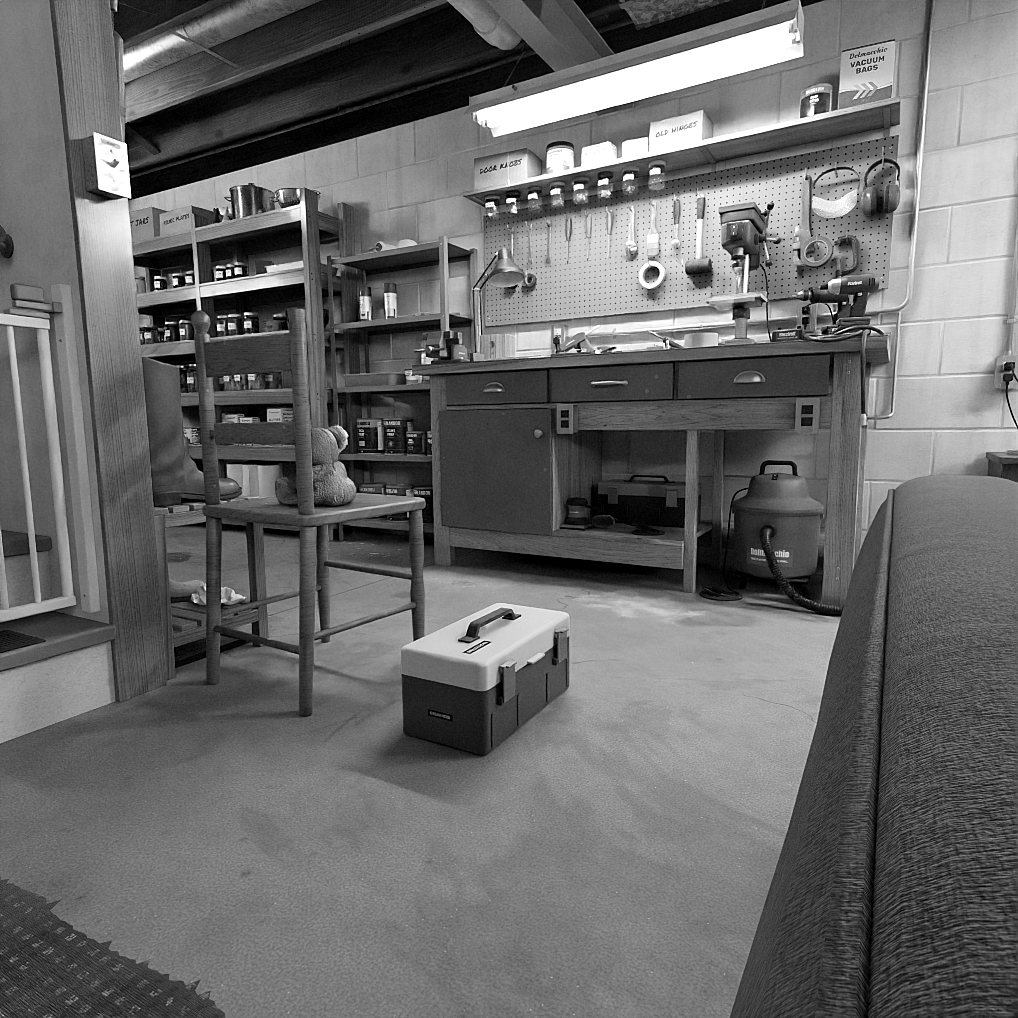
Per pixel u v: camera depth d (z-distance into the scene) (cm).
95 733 143.3
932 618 17.6
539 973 79.9
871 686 15.2
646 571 289.9
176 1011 75.3
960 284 246.1
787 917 10.1
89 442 153.4
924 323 252.7
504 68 337.2
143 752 134.6
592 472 309.2
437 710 134.4
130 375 156.6
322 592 197.3
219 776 125.0
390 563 311.6
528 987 78.0
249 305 420.4
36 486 166.7
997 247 239.8
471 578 280.0
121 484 156.1
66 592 153.3
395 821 110.1
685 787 119.5
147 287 459.6
